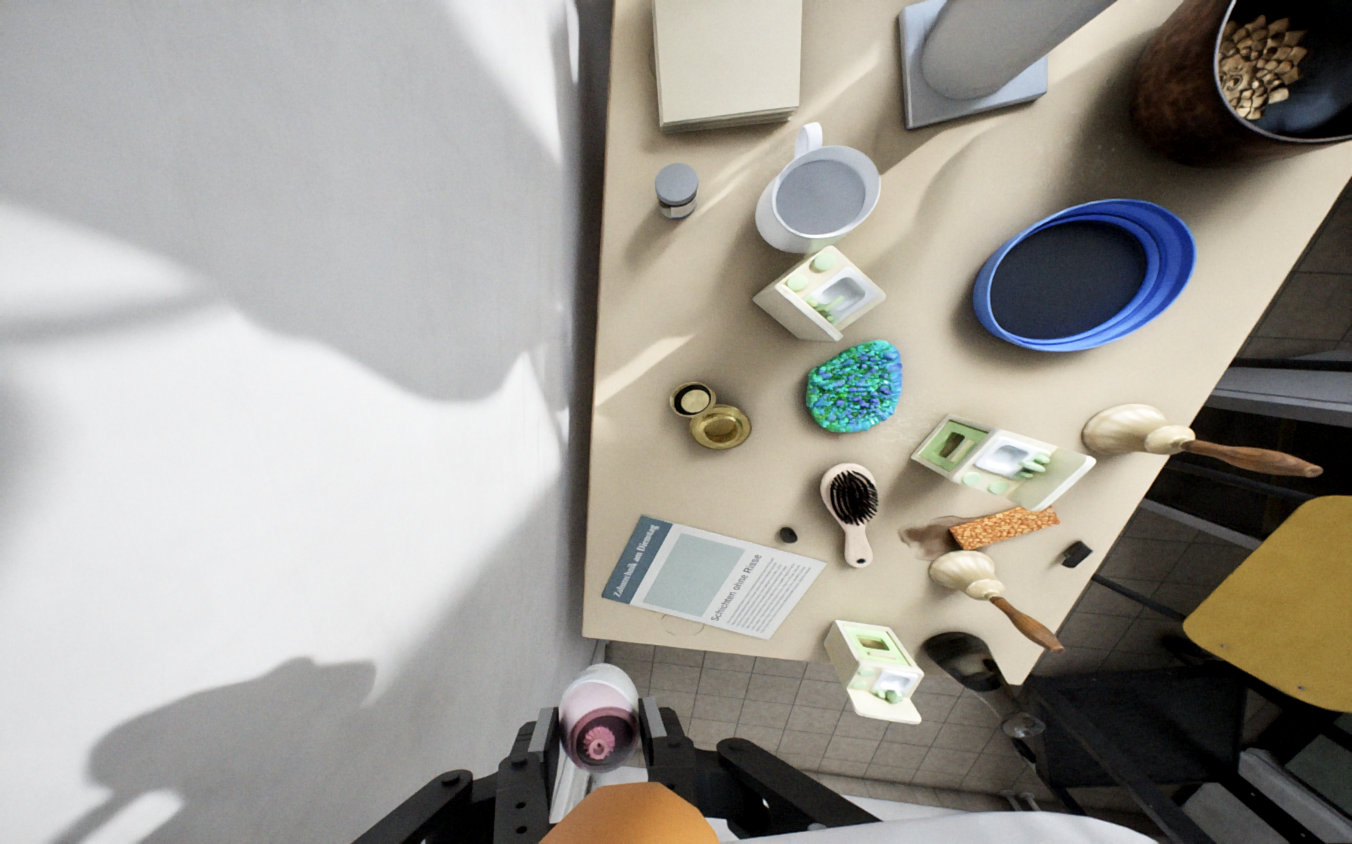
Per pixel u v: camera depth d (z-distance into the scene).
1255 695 1.509
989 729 1.697
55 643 0.102
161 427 0.118
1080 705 1.361
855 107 0.405
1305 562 0.616
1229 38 0.359
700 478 0.574
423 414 0.243
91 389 0.103
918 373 0.494
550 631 0.652
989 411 0.502
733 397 0.526
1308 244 0.998
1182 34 0.319
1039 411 0.497
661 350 0.512
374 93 0.178
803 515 0.580
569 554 0.724
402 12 0.188
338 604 0.195
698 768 0.126
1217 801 1.575
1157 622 1.433
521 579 0.470
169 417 0.120
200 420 0.128
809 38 0.389
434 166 0.224
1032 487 0.423
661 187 0.387
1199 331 0.449
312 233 0.158
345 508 0.192
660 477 0.579
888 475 0.546
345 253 0.174
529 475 0.451
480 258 0.286
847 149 0.351
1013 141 0.403
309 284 0.159
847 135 0.414
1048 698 1.315
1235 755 1.372
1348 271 1.011
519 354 0.379
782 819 0.105
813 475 0.556
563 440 0.581
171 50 0.110
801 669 1.671
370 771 0.236
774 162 0.428
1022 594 0.595
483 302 0.299
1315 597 0.602
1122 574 1.376
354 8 0.163
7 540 0.093
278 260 0.146
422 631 0.273
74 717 0.108
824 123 0.412
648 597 0.657
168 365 0.118
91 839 0.114
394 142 0.193
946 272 0.451
